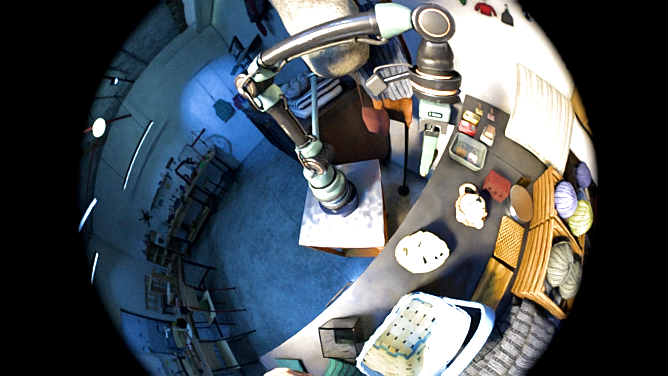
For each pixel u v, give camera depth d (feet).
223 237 6.825
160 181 5.000
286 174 7.098
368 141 3.562
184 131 5.562
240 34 3.218
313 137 1.094
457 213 0.876
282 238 5.382
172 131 4.840
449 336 0.414
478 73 1.072
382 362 0.480
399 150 4.486
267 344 3.258
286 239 5.298
